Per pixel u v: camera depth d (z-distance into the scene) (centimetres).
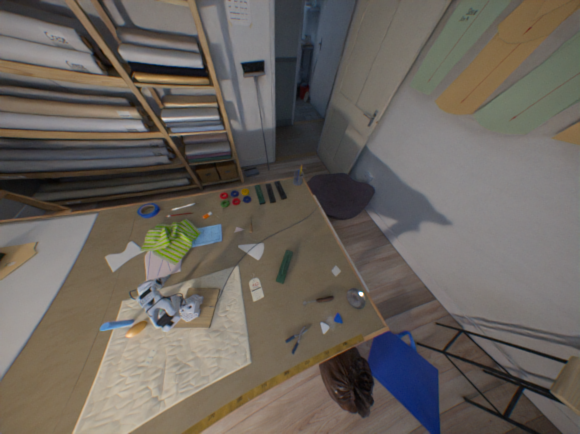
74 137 145.3
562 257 101.5
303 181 123.4
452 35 114.8
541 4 91.6
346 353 111.3
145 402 56.6
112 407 56.4
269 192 111.6
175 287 75.4
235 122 205.6
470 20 108.4
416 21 125.5
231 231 94.2
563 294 105.2
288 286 78.2
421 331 146.8
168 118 148.9
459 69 118.5
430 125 136.0
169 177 212.9
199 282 77.0
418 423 118.8
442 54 119.3
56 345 64.5
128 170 177.4
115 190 196.7
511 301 121.6
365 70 166.0
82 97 144.2
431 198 145.6
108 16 128.4
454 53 114.4
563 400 85.6
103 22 132.0
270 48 161.4
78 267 79.3
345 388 100.2
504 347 133.3
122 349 63.3
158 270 79.4
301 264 85.0
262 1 141.5
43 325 67.7
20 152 155.1
